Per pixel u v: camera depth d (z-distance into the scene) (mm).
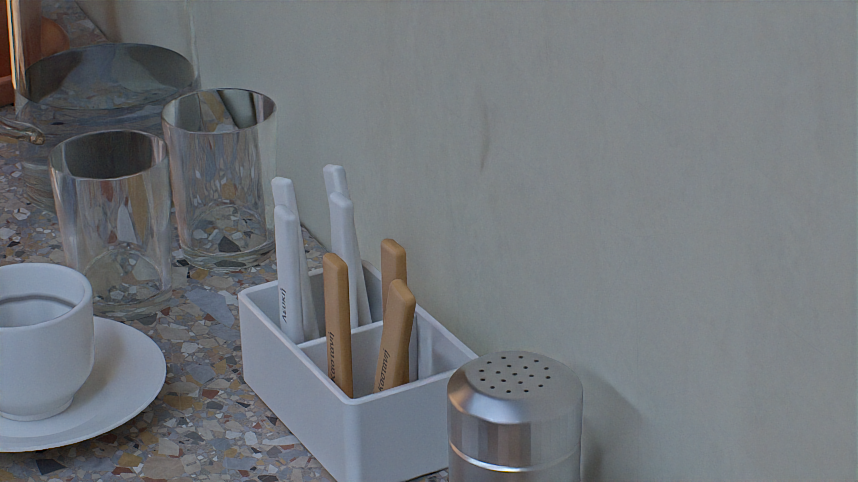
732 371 721
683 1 695
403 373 836
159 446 888
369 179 998
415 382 840
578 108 782
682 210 728
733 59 675
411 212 958
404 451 850
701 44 691
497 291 889
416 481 860
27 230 1089
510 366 775
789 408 692
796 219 662
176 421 907
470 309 921
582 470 852
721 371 728
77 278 905
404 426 844
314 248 1064
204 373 946
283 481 861
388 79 947
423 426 849
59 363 877
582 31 765
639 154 747
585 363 827
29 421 898
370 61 962
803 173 652
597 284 801
